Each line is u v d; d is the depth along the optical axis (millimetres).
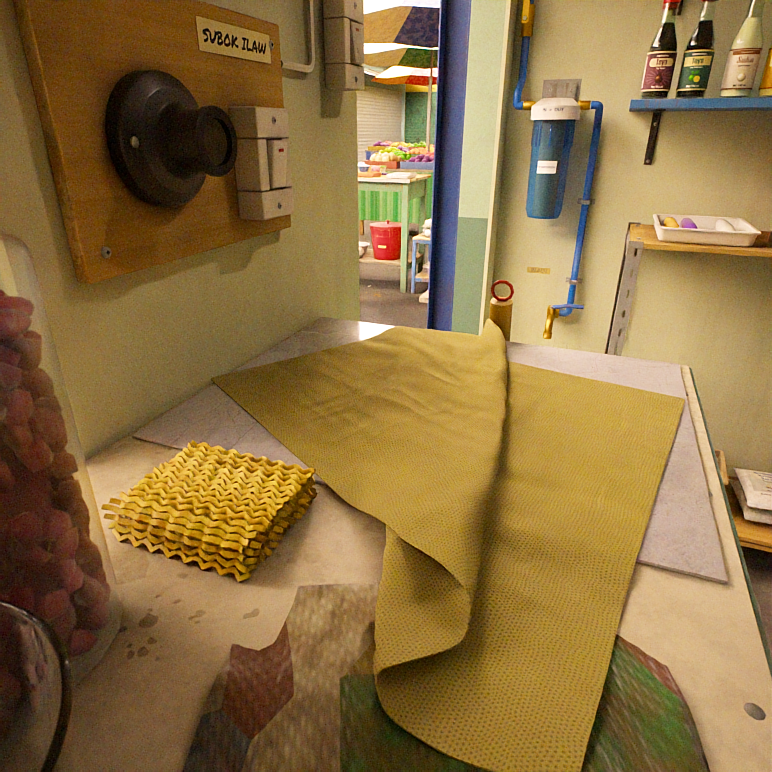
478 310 1735
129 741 212
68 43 321
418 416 431
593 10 1414
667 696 225
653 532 319
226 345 529
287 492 319
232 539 284
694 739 208
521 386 498
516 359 560
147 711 223
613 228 1592
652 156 1484
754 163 1412
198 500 344
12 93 309
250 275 547
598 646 247
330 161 661
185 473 337
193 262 468
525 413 450
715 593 281
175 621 263
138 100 353
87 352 384
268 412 450
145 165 365
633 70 1431
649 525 325
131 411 430
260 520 296
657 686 231
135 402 433
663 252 1568
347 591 277
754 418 1649
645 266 1599
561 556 301
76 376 378
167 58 391
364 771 196
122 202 375
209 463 349
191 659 245
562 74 1493
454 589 274
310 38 568
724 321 1578
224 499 314
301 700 218
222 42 439
